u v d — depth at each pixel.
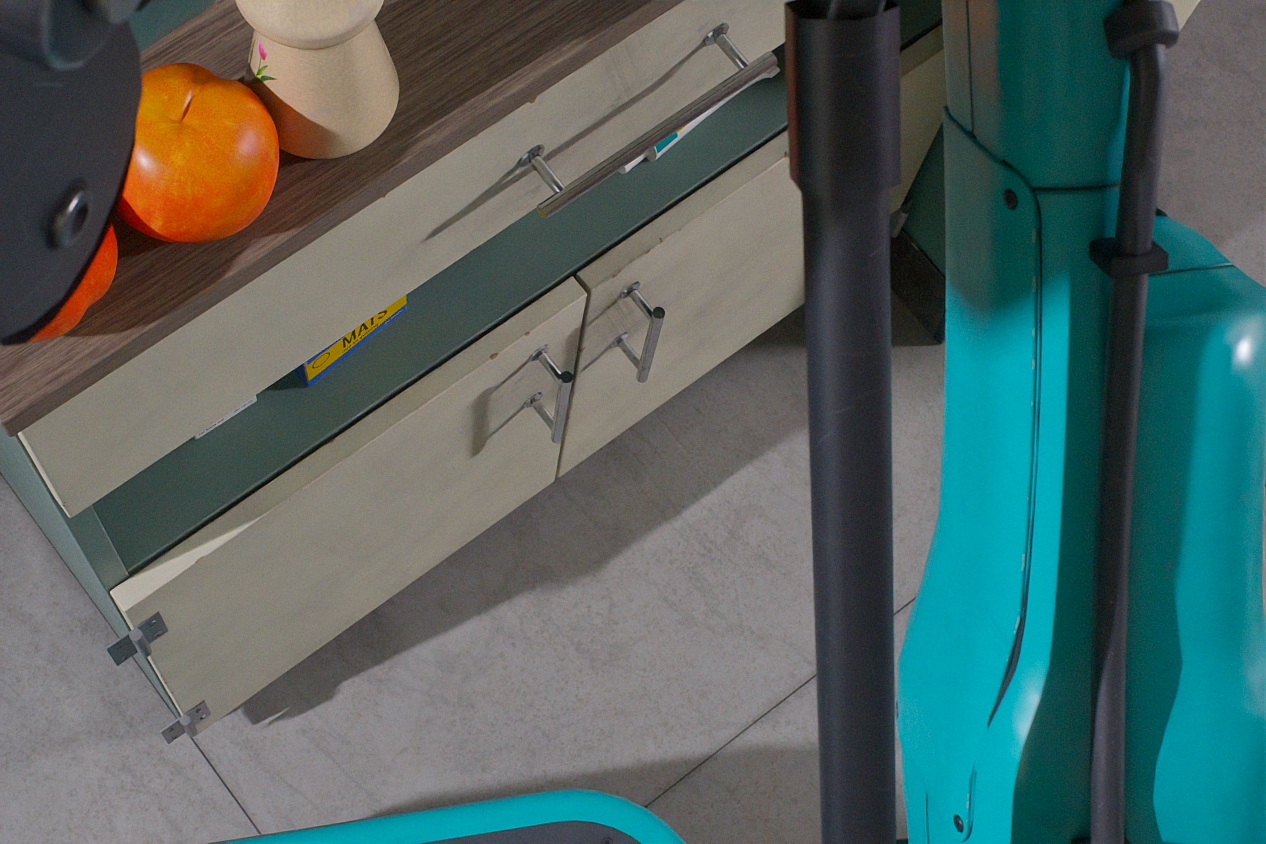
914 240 1.865
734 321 1.760
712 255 1.543
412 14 1.051
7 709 1.764
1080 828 0.447
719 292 1.647
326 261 1.066
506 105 1.048
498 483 1.683
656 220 1.437
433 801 1.768
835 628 0.385
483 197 1.138
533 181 1.169
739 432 1.898
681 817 1.780
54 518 1.292
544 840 1.525
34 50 0.228
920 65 1.494
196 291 0.994
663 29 1.110
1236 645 0.444
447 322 1.398
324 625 1.689
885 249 0.353
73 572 1.774
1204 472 0.423
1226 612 0.440
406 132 1.030
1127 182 0.383
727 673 1.825
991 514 0.442
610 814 1.536
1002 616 0.447
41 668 1.778
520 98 1.053
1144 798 0.443
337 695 1.791
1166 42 0.372
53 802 1.742
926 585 0.486
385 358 1.386
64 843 1.732
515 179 1.147
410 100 1.035
